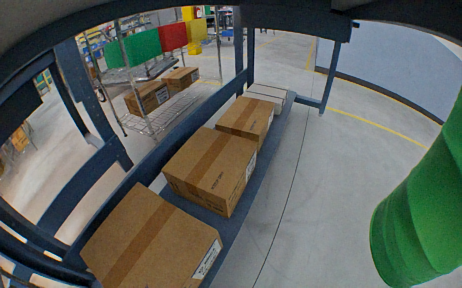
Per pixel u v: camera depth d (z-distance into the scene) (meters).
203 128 0.740
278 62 2.362
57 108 2.076
